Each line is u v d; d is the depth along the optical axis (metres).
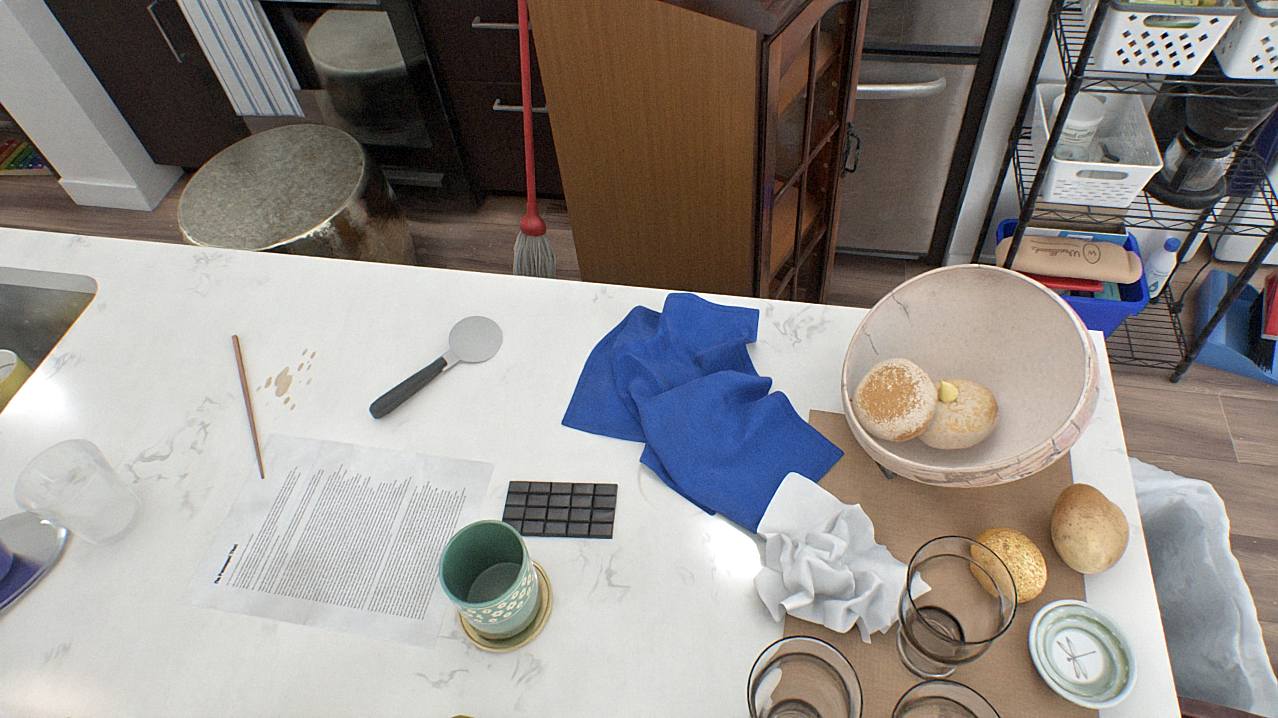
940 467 0.781
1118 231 1.963
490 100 2.238
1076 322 0.768
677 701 0.752
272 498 0.914
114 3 2.216
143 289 1.138
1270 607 1.668
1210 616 1.171
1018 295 0.858
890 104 1.868
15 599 0.850
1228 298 1.791
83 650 0.818
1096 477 0.865
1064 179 1.641
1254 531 1.771
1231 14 1.327
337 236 1.966
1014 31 1.715
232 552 0.875
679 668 0.771
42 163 2.845
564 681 0.770
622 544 0.854
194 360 1.050
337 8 2.040
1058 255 1.873
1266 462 1.872
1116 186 1.634
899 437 0.835
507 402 0.977
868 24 1.728
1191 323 2.135
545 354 1.019
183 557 0.876
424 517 0.888
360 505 0.902
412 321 1.068
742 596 0.811
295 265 1.149
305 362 1.036
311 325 1.075
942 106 1.849
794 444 0.911
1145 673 0.740
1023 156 1.802
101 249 1.197
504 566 0.830
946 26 1.701
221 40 2.098
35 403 1.022
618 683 0.766
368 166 2.078
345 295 1.105
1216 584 1.159
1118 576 0.797
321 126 2.179
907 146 1.947
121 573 0.868
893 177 2.024
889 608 0.774
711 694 0.754
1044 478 0.864
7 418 1.010
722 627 0.793
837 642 0.772
